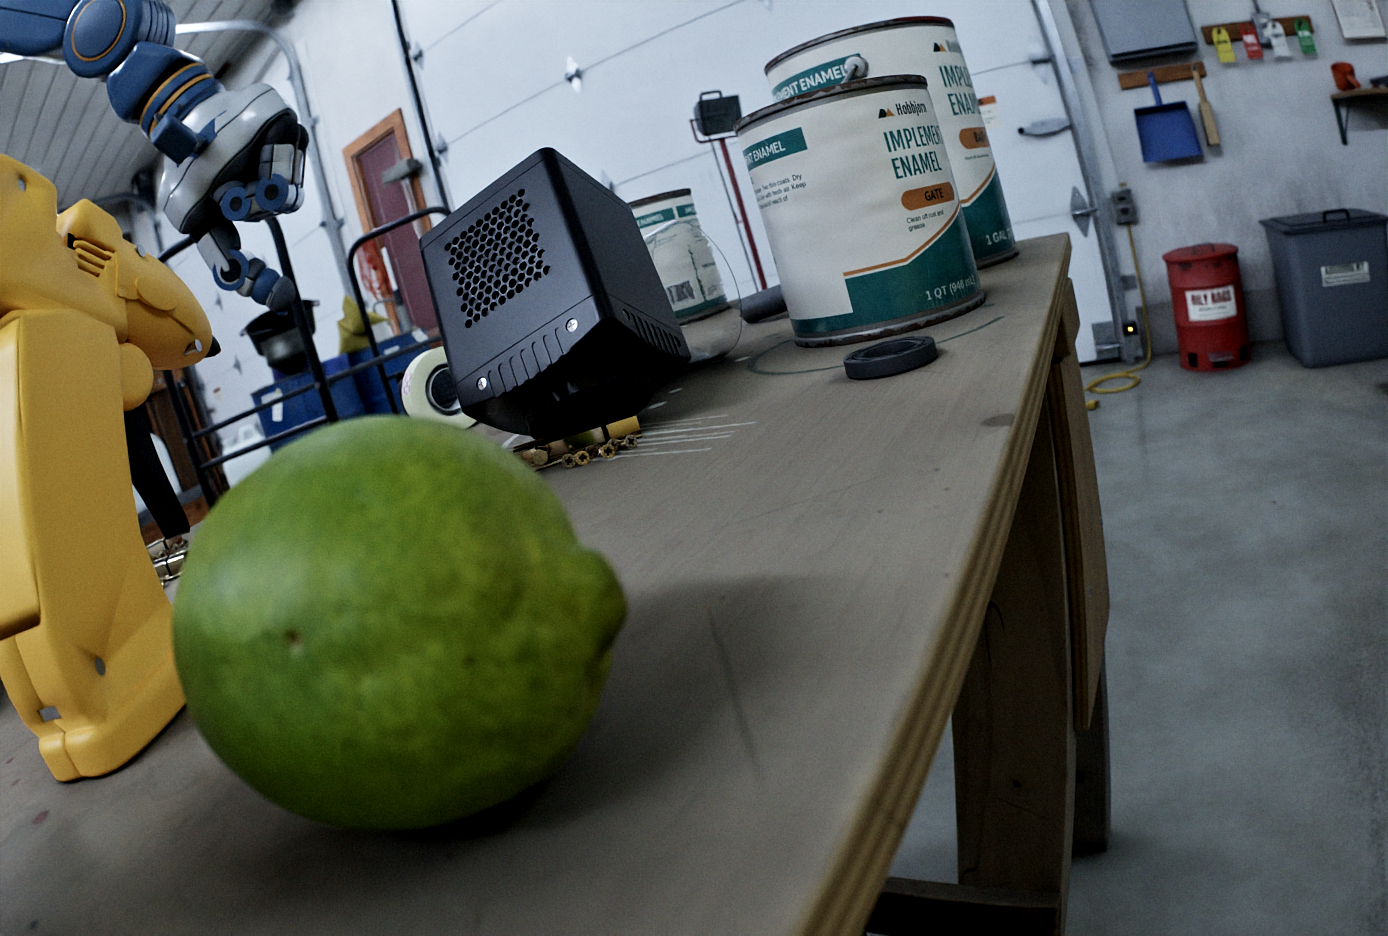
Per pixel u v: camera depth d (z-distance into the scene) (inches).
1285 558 47.15
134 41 12.80
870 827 3.36
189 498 112.90
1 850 3.87
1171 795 32.68
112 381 6.79
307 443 3.53
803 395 11.66
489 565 3.13
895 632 4.66
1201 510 59.09
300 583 2.86
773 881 2.97
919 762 4.04
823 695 4.25
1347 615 37.94
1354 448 56.84
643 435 12.20
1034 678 19.19
